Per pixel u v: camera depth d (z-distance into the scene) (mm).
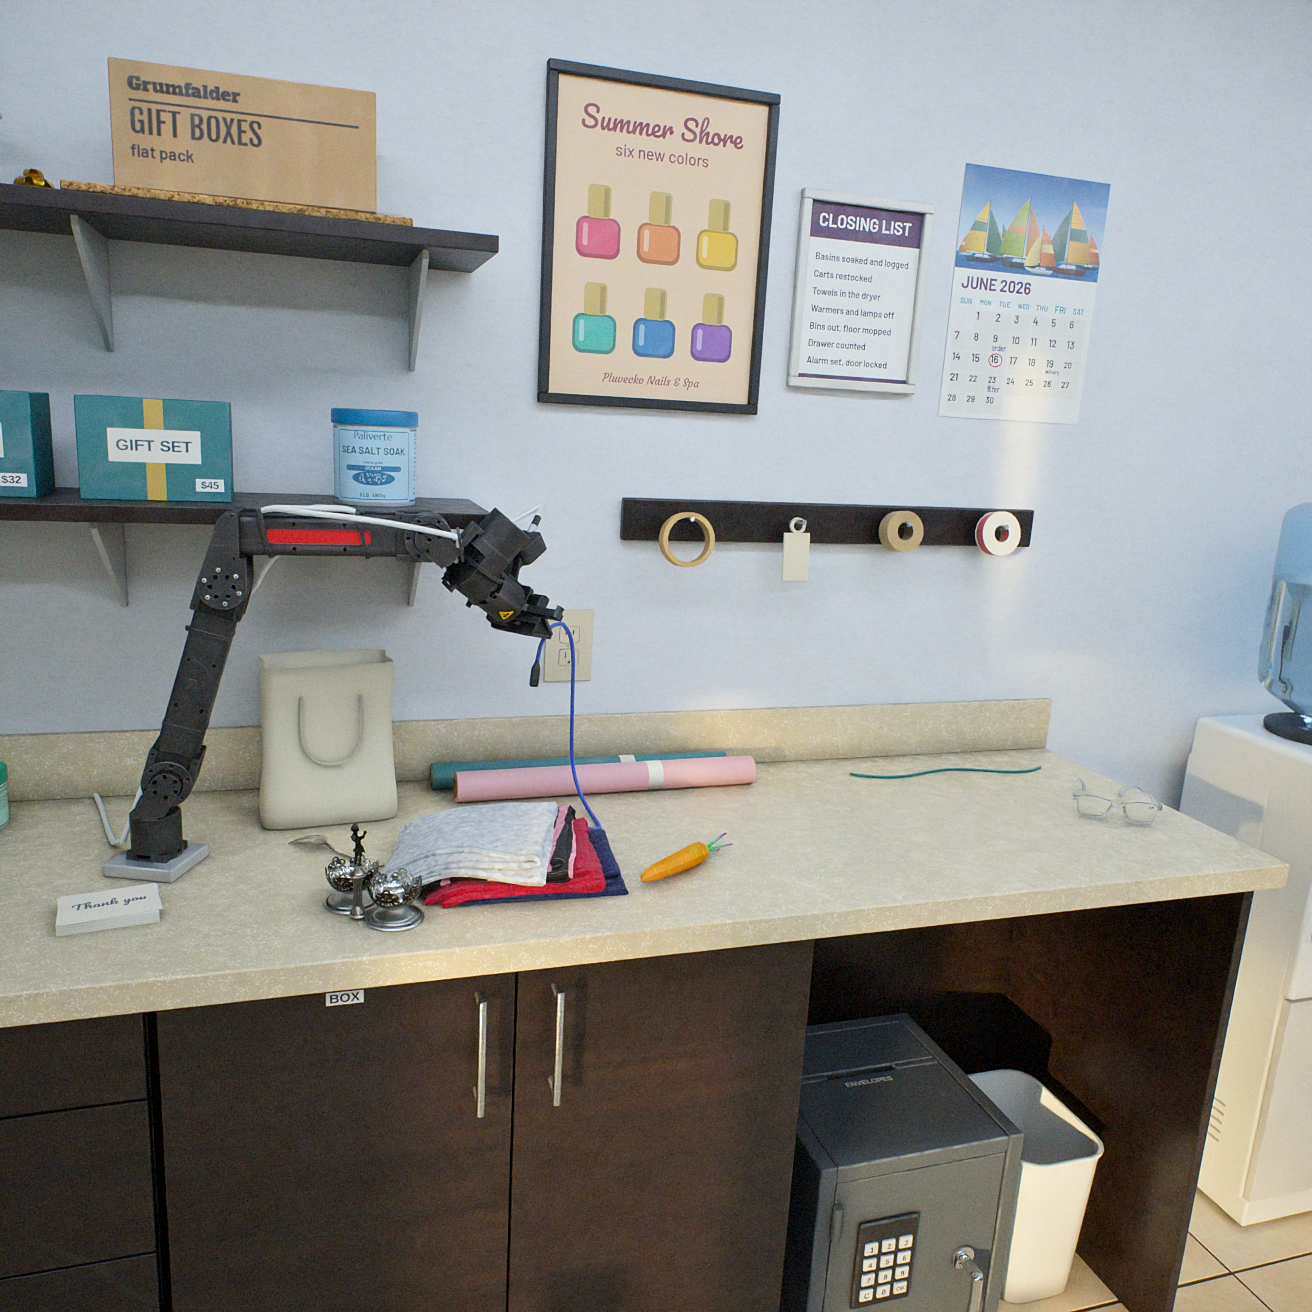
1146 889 1498
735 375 1743
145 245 1453
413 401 1605
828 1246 1606
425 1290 1334
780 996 1397
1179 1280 1944
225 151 1263
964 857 1534
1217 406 2059
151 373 1490
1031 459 1959
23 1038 1114
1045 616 2048
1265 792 1999
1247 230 1988
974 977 2161
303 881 1343
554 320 1636
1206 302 1997
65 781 1561
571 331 1647
